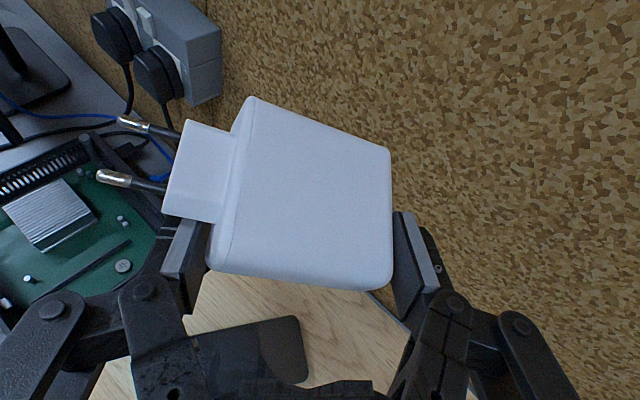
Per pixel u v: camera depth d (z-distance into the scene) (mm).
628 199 178
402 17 203
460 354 85
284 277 111
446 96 213
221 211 105
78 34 630
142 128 106
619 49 147
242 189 103
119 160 527
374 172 133
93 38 588
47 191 493
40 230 467
